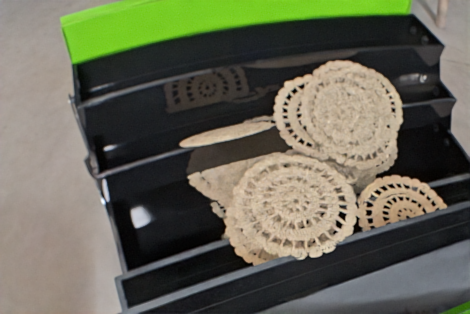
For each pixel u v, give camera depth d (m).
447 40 0.919
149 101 0.424
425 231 0.438
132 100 0.410
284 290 0.392
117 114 0.417
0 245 0.521
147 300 0.420
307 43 0.548
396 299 0.410
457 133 0.768
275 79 0.481
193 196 0.567
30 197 0.559
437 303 0.417
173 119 0.498
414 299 0.413
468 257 0.445
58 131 0.616
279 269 0.368
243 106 0.535
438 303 0.417
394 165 0.695
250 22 0.493
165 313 0.345
